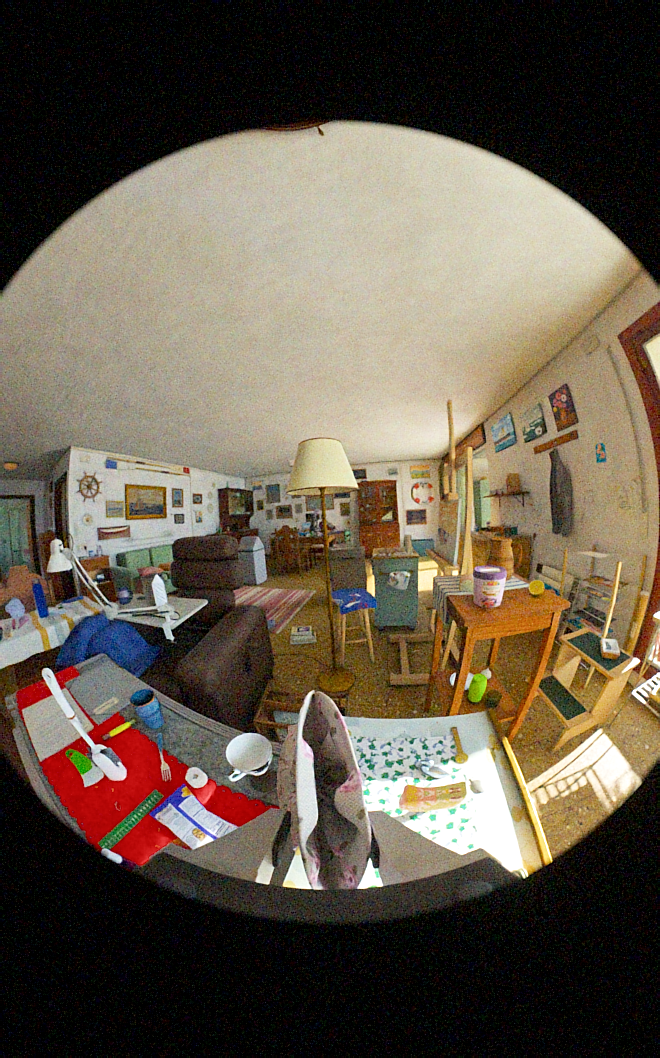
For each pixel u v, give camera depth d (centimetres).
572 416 103.5
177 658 87.1
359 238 49.8
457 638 163.6
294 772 6.5
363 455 490.3
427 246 49.3
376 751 29.8
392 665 144.1
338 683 127.0
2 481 134.2
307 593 319.3
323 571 445.5
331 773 7.2
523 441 184.8
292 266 65.4
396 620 190.5
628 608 57.5
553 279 38.5
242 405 216.1
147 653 83.2
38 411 84.6
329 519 601.2
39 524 229.8
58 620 57.4
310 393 209.2
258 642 114.2
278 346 131.4
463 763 22.1
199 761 28.7
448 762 23.6
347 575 266.6
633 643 44.6
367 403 238.2
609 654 40.7
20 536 247.4
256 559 367.9
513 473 203.2
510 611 50.5
